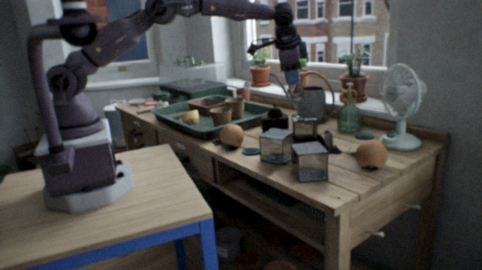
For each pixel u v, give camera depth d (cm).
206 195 161.5
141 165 111.6
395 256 132.1
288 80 94.5
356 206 81.5
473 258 108.5
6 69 291.0
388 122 117.0
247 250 155.0
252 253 140.3
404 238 127.0
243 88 171.1
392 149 101.1
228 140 109.5
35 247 73.0
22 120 305.7
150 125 152.4
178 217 80.0
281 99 158.7
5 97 294.6
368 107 124.9
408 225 124.3
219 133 123.9
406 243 126.8
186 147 131.3
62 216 84.5
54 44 219.6
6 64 290.2
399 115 101.4
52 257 70.3
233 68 209.9
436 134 104.5
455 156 105.4
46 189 89.3
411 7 105.3
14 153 307.3
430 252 114.0
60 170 70.4
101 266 187.6
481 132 98.1
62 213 85.9
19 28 276.9
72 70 83.5
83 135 86.2
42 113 67.3
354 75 136.8
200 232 81.6
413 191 98.6
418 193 101.0
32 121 310.5
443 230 114.2
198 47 212.6
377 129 119.5
